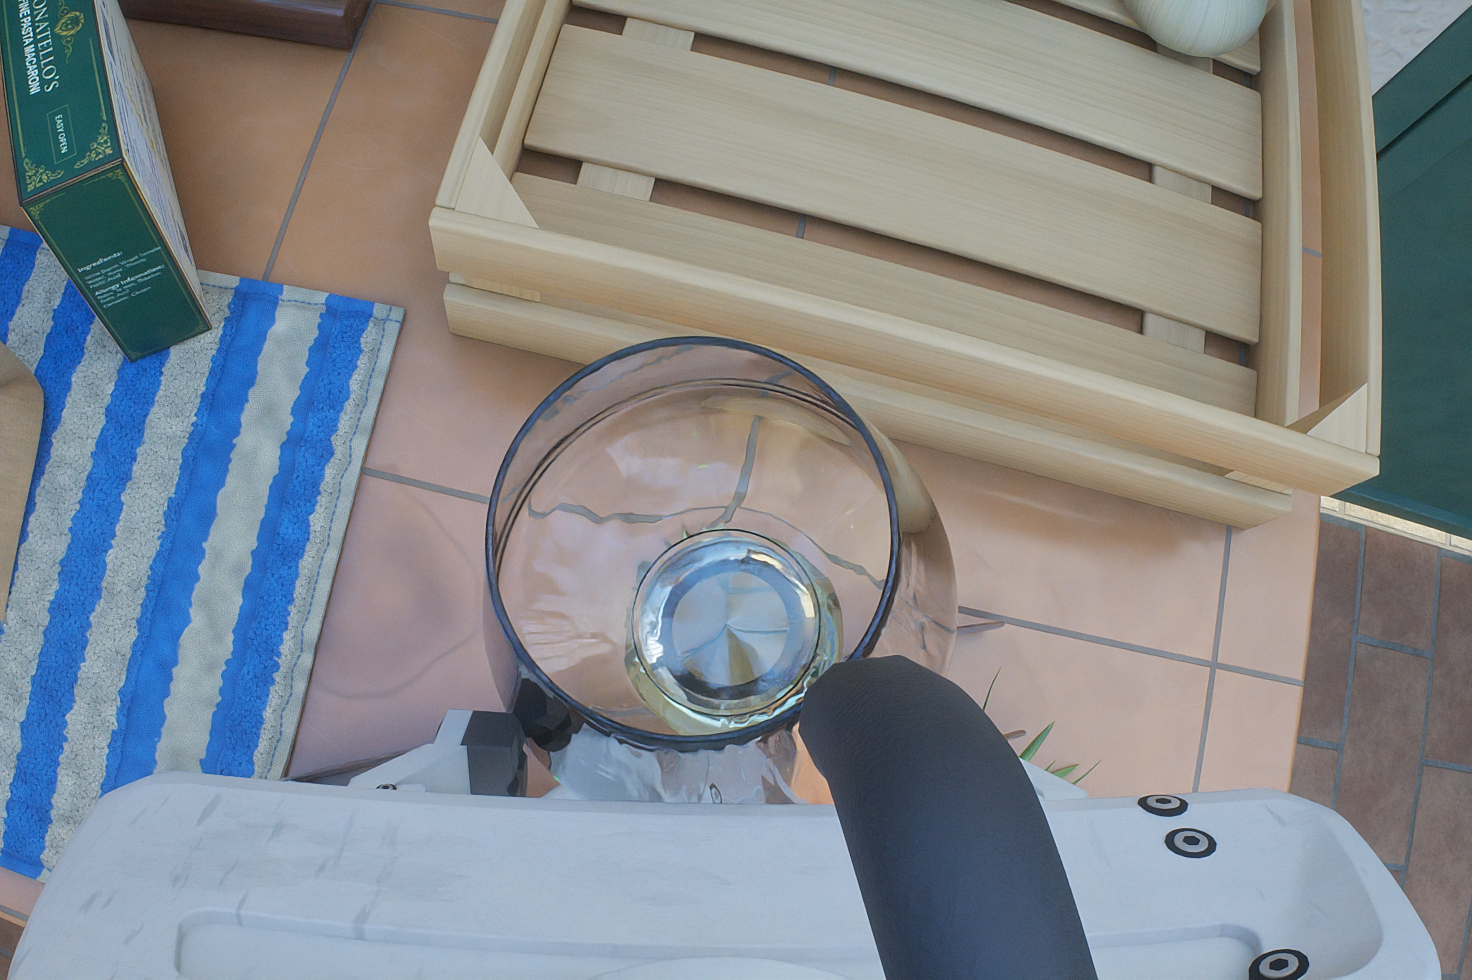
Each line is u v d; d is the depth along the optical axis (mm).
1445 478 1325
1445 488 1355
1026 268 502
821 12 518
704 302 397
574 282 403
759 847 173
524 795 234
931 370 412
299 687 433
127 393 448
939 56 520
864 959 152
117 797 174
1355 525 1492
